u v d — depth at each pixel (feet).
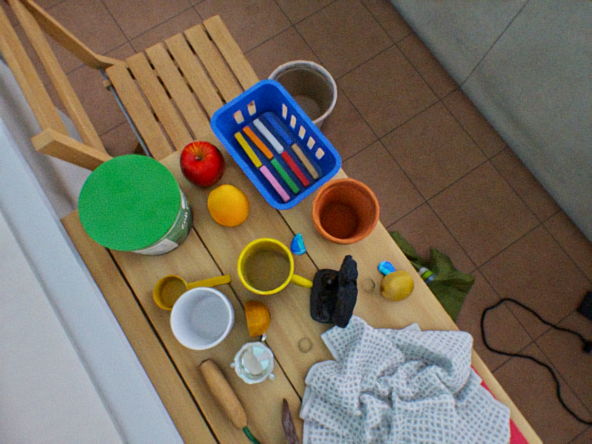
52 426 1.599
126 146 4.852
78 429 1.598
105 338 1.706
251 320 1.871
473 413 1.915
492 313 4.478
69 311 1.724
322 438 1.918
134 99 3.326
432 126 4.957
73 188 2.881
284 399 1.933
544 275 4.576
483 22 4.218
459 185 4.796
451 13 4.526
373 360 1.949
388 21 5.270
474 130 4.952
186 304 1.903
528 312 4.485
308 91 4.889
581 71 3.607
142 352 2.005
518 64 4.133
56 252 1.782
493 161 4.867
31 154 2.539
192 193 2.186
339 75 5.094
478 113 5.002
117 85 3.351
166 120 3.289
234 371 1.990
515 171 4.842
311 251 2.125
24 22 2.491
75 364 1.649
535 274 4.577
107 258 2.104
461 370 1.840
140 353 2.004
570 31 3.493
